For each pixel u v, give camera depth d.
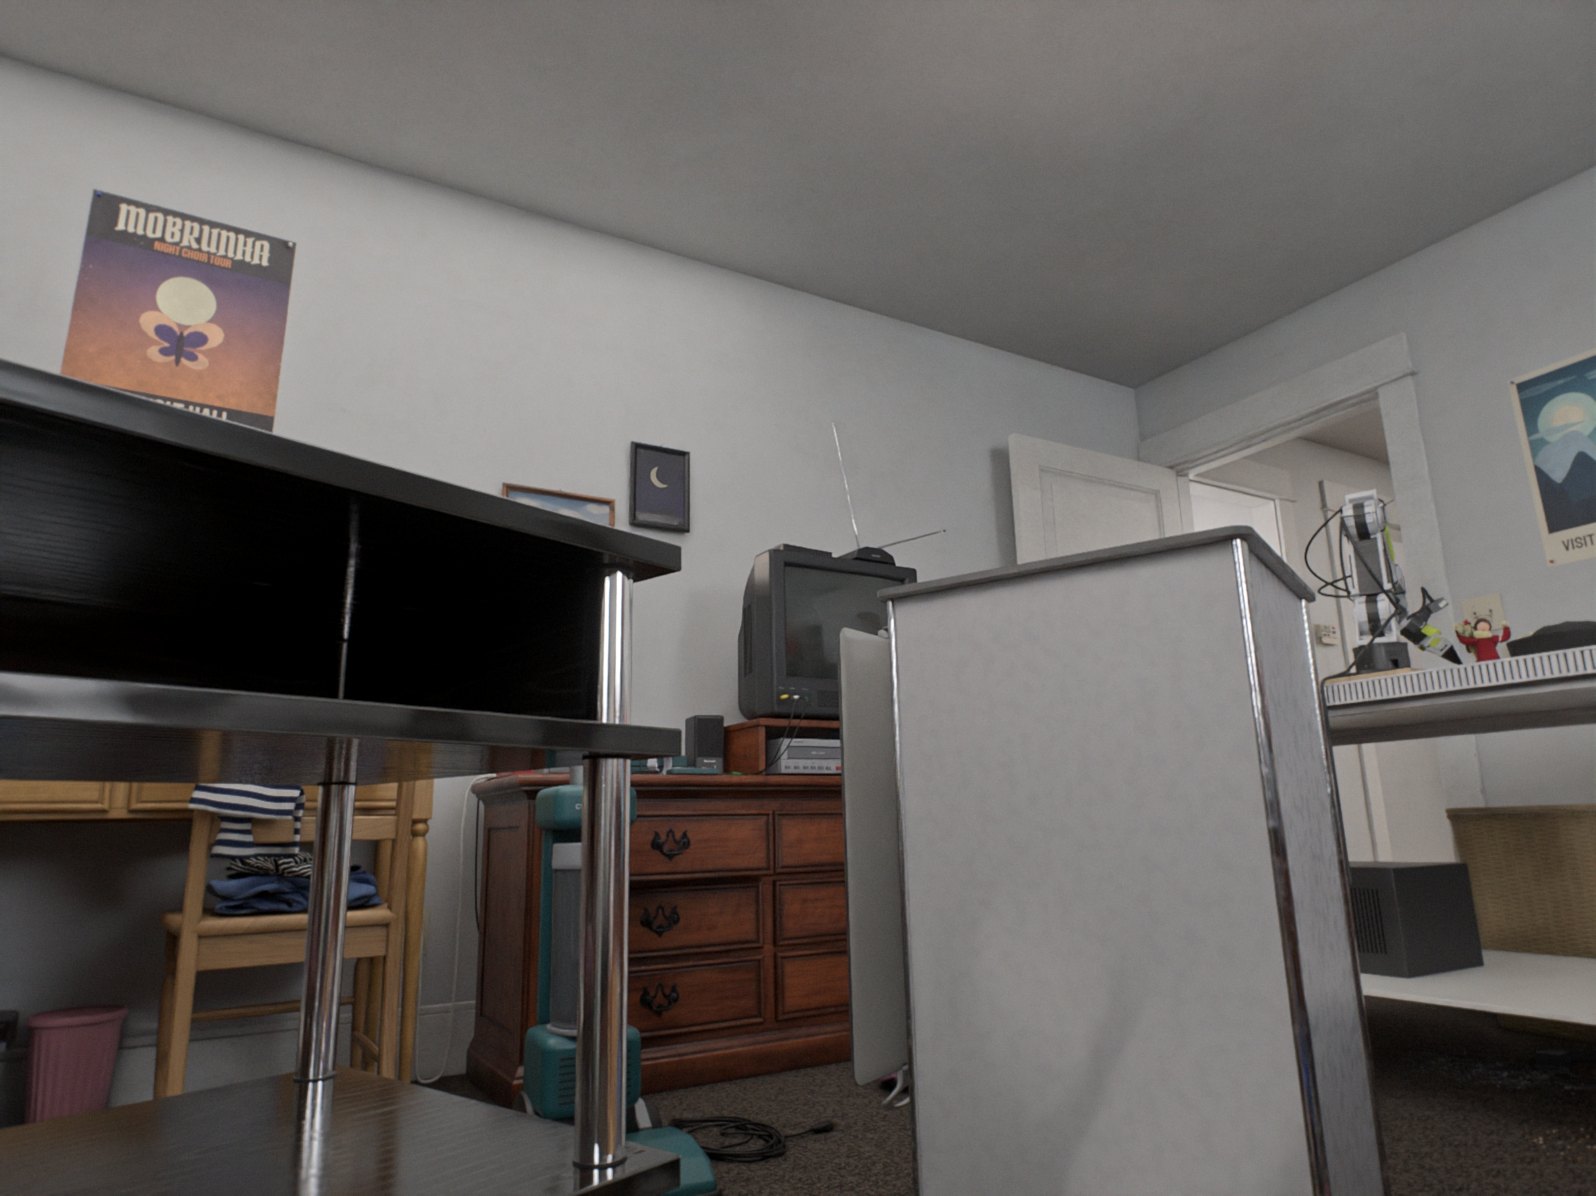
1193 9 2.393
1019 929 1.103
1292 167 2.983
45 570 0.589
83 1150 0.586
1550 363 3.066
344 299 2.754
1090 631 1.112
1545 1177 1.610
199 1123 0.637
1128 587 1.095
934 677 1.218
